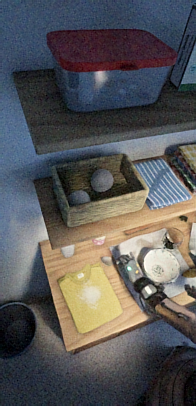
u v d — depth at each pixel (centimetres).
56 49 33.7
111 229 63.5
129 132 37.2
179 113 41.6
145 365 152.6
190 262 102.6
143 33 41.6
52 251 100.6
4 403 135.5
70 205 59.8
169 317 65.3
